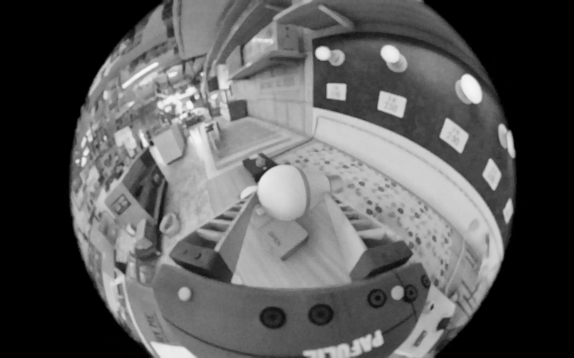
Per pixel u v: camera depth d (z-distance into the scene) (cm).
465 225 13.5
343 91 37.4
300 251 23.7
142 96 193.1
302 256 22.9
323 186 13.5
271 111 86.1
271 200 10.9
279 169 11.9
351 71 30.2
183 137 336.4
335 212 10.3
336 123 48.5
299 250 23.9
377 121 33.8
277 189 10.8
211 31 51.1
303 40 34.7
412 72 15.4
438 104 14.2
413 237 21.6
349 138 47.1
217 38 55.4
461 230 15.1
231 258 6.6
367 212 29.2
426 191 27.8
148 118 402.5
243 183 39.7
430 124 19.4
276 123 89.5
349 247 7.1
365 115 36.2
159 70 118.2
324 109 49.0
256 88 87.2
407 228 23.8
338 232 9.3
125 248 64.2
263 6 16.6
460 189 15.5
